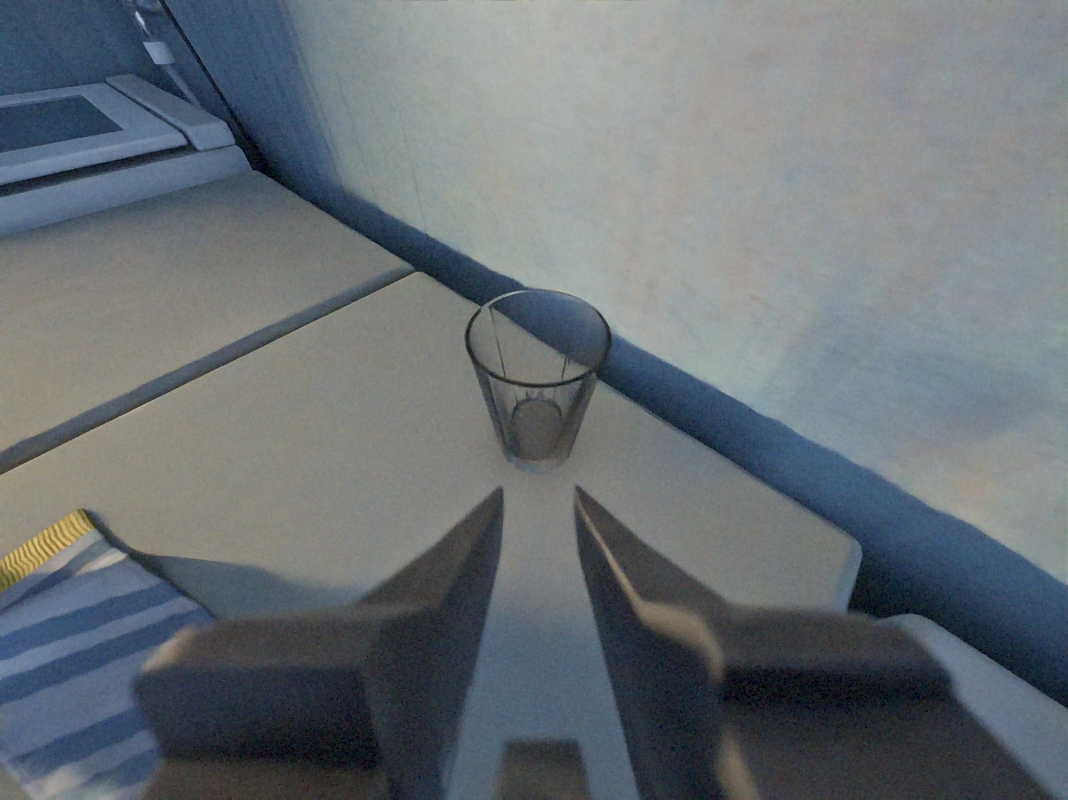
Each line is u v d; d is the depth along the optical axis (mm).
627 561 78
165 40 736
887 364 211
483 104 299
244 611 186
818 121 173
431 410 271
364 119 424
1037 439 184
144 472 236
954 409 201
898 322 196
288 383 288
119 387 284
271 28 447
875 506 266
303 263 403
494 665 172
